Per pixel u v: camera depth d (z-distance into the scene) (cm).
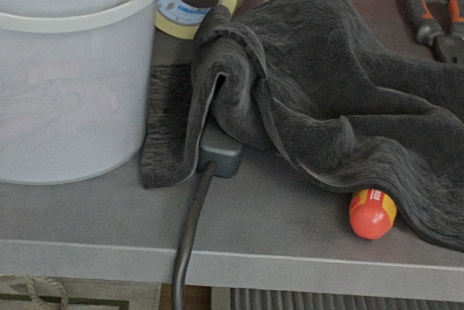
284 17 69.9
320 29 67.4
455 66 70.1
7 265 52.4
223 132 59.0
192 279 52.8
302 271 52.3
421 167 60.4
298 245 52.9
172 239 52.5
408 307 125.8
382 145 59.1
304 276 52.6
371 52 68.9
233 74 54.6
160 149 60.9
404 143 61.5
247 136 58.2
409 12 89.0
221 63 54.4
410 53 82.9
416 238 54.6
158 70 74.1
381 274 52.4
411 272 52.3
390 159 57.6
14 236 51.7
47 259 52.1
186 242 51.0
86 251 51.7
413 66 68.8
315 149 58.1
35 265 52.3
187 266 50.9
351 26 69.7
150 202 56.1
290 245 52.9
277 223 54.9
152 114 65.7
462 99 69.1
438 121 61.2
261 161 62.0
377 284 52.8
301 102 65.1
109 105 56.1
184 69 74.6
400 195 54.0
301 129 58.6
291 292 127.0
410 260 52.4
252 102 60.8
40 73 57.7
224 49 56.9
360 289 53.1
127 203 55.8
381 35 86.8
